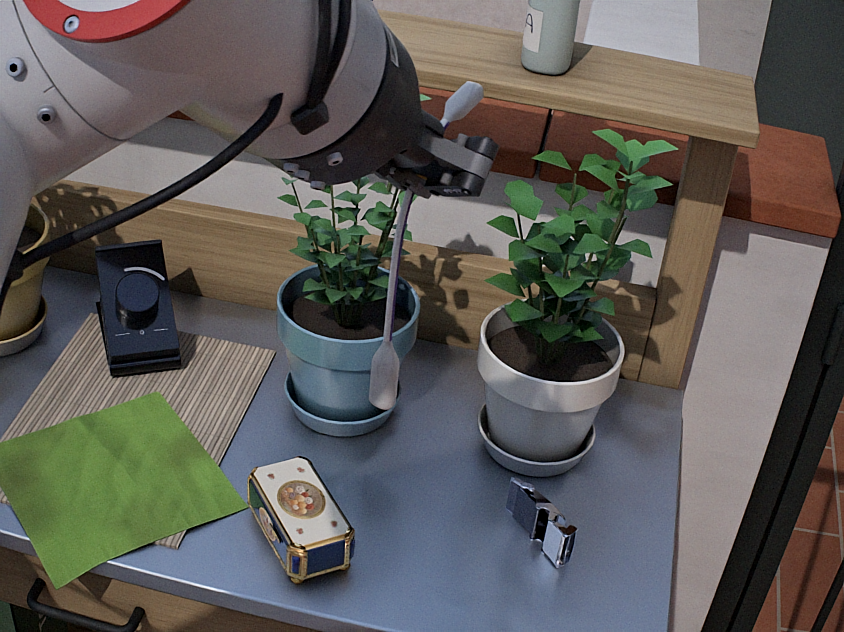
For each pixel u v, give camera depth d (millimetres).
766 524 1452
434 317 1269
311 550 962
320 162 476
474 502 1087
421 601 983
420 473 1112
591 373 1099
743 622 1551
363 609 970
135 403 1148
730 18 2389
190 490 1058
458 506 1080
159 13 328
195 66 363
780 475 1406
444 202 1273
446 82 1031
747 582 1525
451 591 995
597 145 1229
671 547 1057
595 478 1127
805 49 2352
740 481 1392
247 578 985
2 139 349
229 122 415
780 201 1171
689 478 1404
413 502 1080
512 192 1028
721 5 2378
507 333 1139
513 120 1258
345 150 473
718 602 1539
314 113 416
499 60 1060
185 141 1297
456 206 1273
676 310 1204
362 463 1117
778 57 2375
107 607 1046
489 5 4122
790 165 1241
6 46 352
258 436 1134
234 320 1283
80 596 1047
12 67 351
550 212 1254
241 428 1141
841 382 1318
